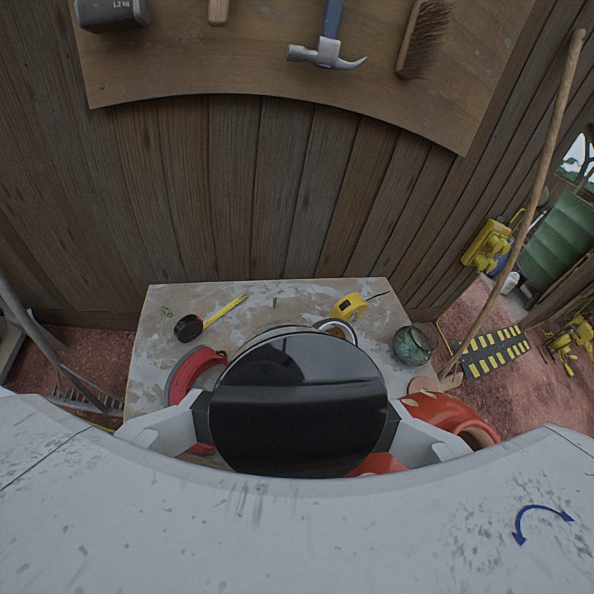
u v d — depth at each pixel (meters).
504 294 1.569
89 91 0.194
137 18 0.123
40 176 0.280
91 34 0.129
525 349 1.122
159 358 0.322
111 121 0.271
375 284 0.534
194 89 0.258
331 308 0.459
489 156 0.409
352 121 0.367
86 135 0.267
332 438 0.060
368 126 0.373
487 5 0.126
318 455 0.058
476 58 0.206
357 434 0.061
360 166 0.448
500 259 1.544
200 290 0.435
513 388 0.886
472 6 0.134
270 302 0.445
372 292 0.512
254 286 0.467
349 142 0.405
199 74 0.240
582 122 0.253
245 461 0.055
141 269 0.587
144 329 0.350
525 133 0.333
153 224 0.482
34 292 0.538
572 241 0.918
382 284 0.539
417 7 0.149
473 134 0.344
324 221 0.565
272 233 0.571
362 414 0.062
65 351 0.671
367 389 0.063
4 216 0.296
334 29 0.184
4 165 0.217
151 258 0.559
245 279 0.694
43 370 0.572
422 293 0.913
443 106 0.302
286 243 0.607
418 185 0.492
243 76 0.258
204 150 0.378
